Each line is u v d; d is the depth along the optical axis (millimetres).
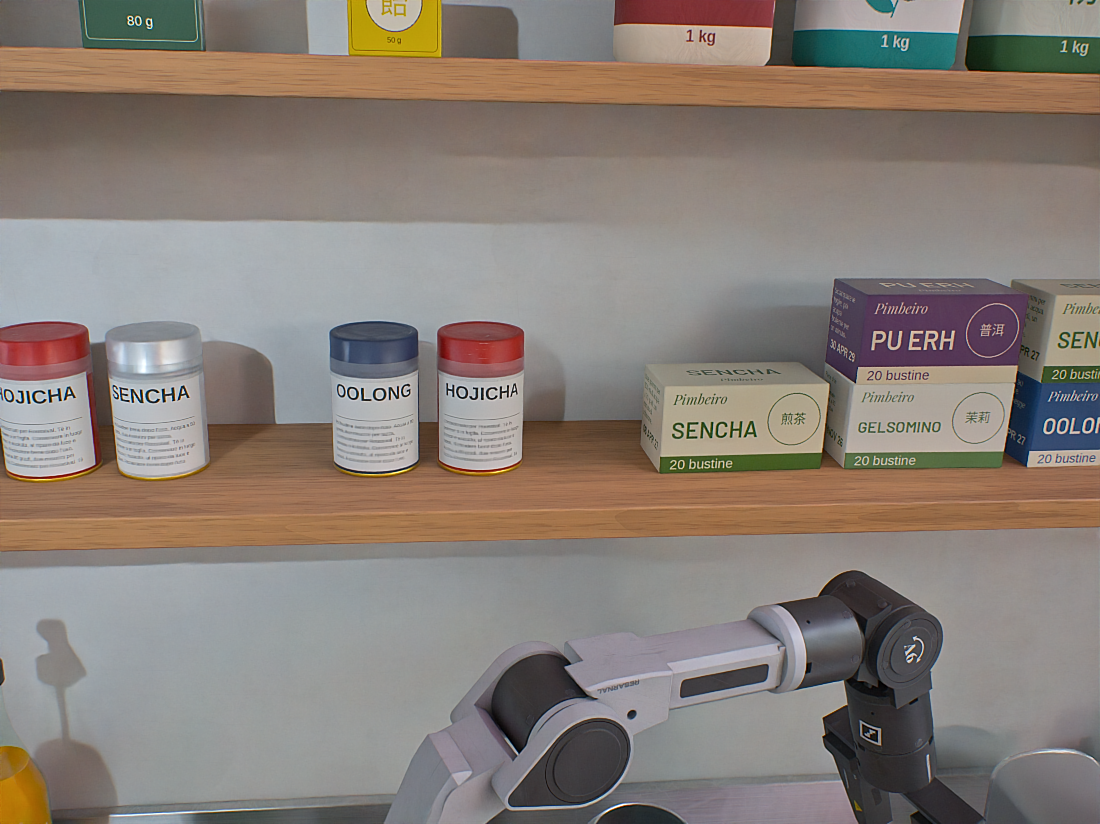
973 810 767
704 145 902
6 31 820
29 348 762
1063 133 931
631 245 921
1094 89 676
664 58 718
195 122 854
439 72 632
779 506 787
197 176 867
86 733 1009
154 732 1016
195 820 1032
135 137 853
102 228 872
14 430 782
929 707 779
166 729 1017
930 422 853
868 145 916
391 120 869
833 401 881
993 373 847
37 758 1012
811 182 921
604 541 1004
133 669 994
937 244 950
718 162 907
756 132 903
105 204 866
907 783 791
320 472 826
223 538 749
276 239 889
